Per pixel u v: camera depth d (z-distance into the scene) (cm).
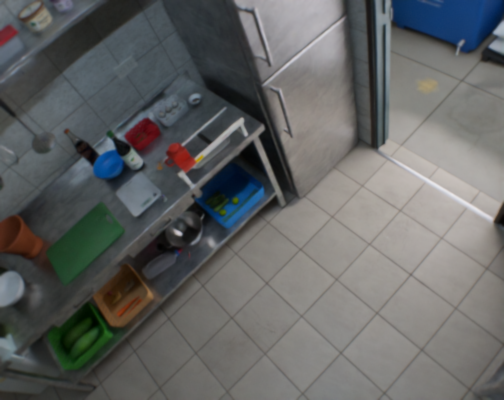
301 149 218.5
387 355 193.6
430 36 306.5
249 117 190.8
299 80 182.6
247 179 247.0
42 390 230.1
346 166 261.5
